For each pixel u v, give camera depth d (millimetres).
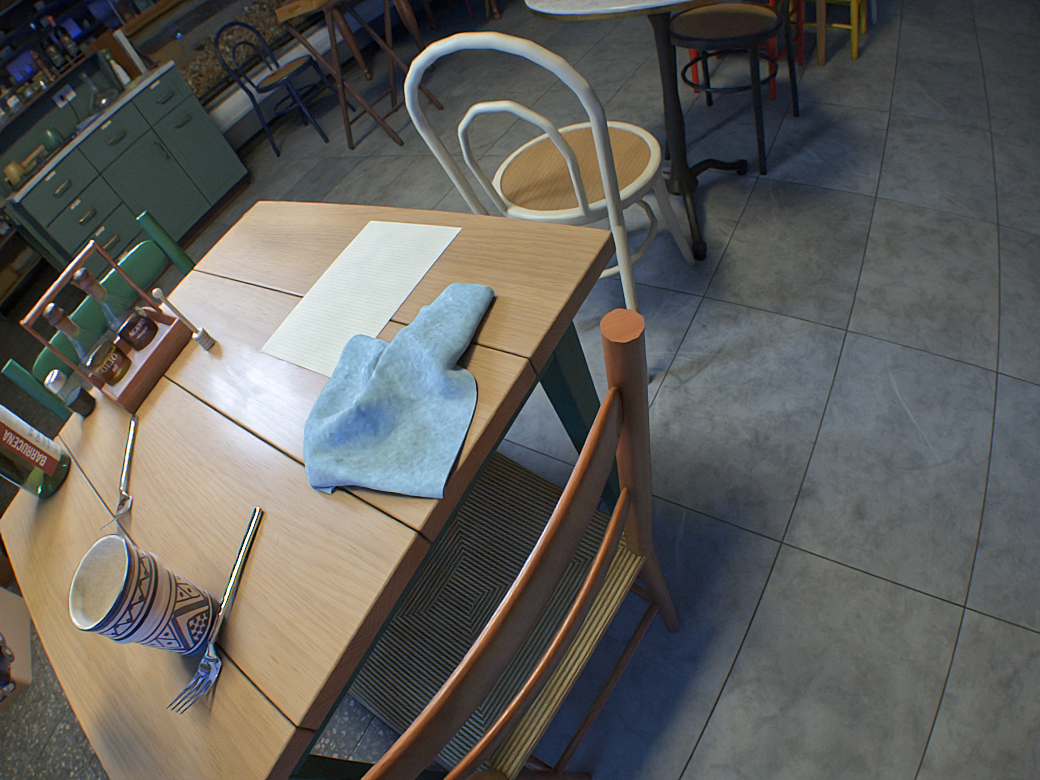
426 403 494
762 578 1026
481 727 600
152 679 414
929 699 794
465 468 456
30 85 1963
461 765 399
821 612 952
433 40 3671
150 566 370
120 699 410
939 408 1088
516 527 740
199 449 566
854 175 1582
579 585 668
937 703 785
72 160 2087
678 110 1424
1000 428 1011
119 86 2388
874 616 912
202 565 471
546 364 624
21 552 583
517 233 603
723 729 892
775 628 965
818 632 933
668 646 1010
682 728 916
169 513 525
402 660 677
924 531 962
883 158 1592
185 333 699
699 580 1065
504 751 576
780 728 861
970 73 1756
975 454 1003
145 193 2469
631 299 1183
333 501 467
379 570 415
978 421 1038
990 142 1499
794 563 1021
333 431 464
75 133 2096
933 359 1156
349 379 539
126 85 2344
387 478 449
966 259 1276
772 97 1938
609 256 569
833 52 2080
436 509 437
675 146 1516
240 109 3151
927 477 1017
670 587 1075
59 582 524
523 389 498
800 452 1146
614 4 989
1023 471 943
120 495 560
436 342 498
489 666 300
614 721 959
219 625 419
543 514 738
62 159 2050
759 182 1682
